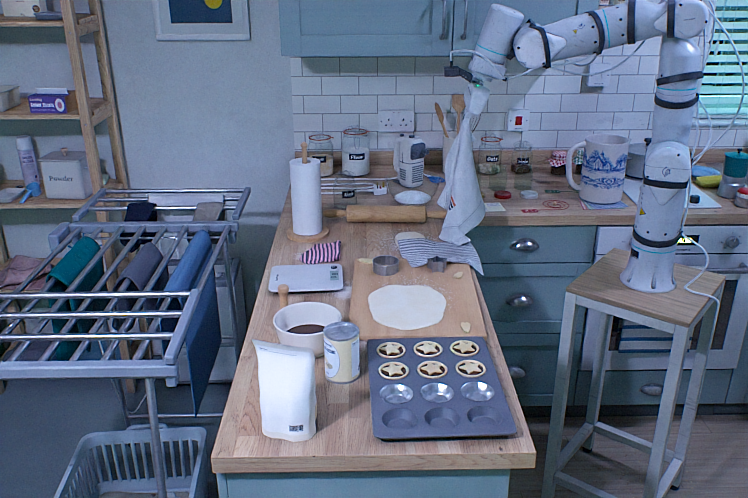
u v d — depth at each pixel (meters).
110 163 2.960
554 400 2.269
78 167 2.679
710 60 2.893
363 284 1.910
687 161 1.909
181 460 2.395
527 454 1.311
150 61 2.796
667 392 2.014
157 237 2.184
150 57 2.790
